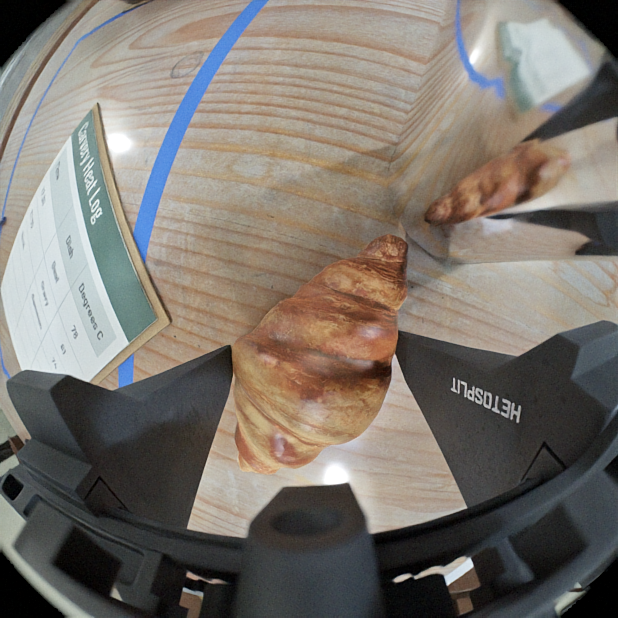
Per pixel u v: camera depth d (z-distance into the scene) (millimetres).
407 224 92
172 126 113
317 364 81
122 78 111
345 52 95
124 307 126
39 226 134
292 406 79
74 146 118
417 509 127
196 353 129
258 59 101
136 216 123
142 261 124
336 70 98
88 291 130
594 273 92
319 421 80
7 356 188
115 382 143
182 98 109
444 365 68
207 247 120
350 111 101
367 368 84
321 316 85
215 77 105
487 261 72
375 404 85
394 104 98
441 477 122
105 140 119
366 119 101
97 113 114
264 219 114
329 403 78
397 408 119
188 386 70
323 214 111
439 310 110
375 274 85
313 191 110
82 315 134
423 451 121
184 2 92
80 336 137
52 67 116
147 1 87
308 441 94
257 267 118
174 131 113
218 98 107
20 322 157
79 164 119
